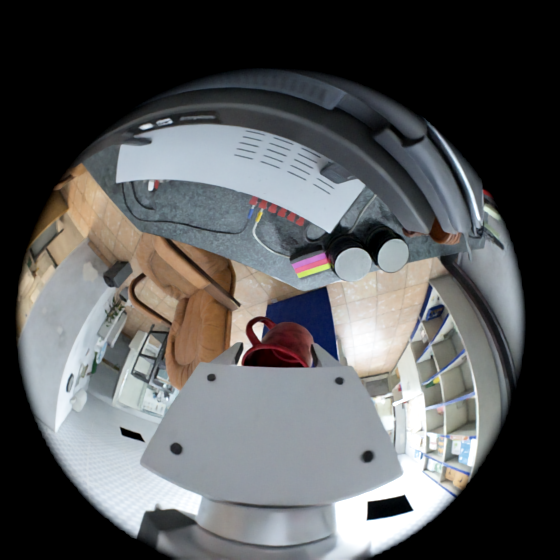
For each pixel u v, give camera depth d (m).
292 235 0.255
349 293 1.228
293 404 0.068
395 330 1.549
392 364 2.495
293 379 0.086
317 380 0.084
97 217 0.507
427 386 1.055
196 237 0.269
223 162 0.108
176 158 0.087
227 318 0.651
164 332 2.028
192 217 0.229
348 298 1.279
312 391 0.076
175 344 0.775
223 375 0.089
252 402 0.070
